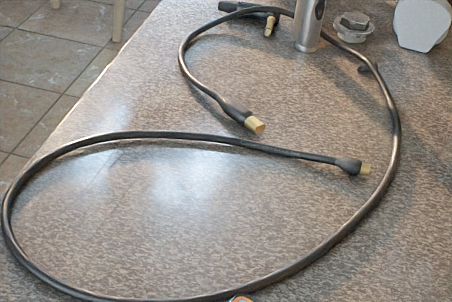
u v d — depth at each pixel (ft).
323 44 2.129
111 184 1.491
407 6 2.092
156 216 1.424
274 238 1.407
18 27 8.233
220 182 1.535
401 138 1.723
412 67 2.067
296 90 1.890
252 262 1.346
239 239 1.394
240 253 1.362
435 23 2.089
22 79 7.319
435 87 1.983
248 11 2.147
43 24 8.359
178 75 1.889
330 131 1.744
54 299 1.223
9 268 1.270
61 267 1.285
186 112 1.747
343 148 1.690
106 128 1.655
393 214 1.507
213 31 2.124
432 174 1.641
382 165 1.649
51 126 6.693
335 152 1.673
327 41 2.127
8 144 6.398
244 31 2.145
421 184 1.605
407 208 1.529
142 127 1.674
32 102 6.991
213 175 1.552
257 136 1.693
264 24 2.199
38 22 8.387
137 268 1.302
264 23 2.205
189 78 1.842
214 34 2.108
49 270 1.276
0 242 1.320
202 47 2.033
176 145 1.629
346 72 2.001
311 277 1.330
